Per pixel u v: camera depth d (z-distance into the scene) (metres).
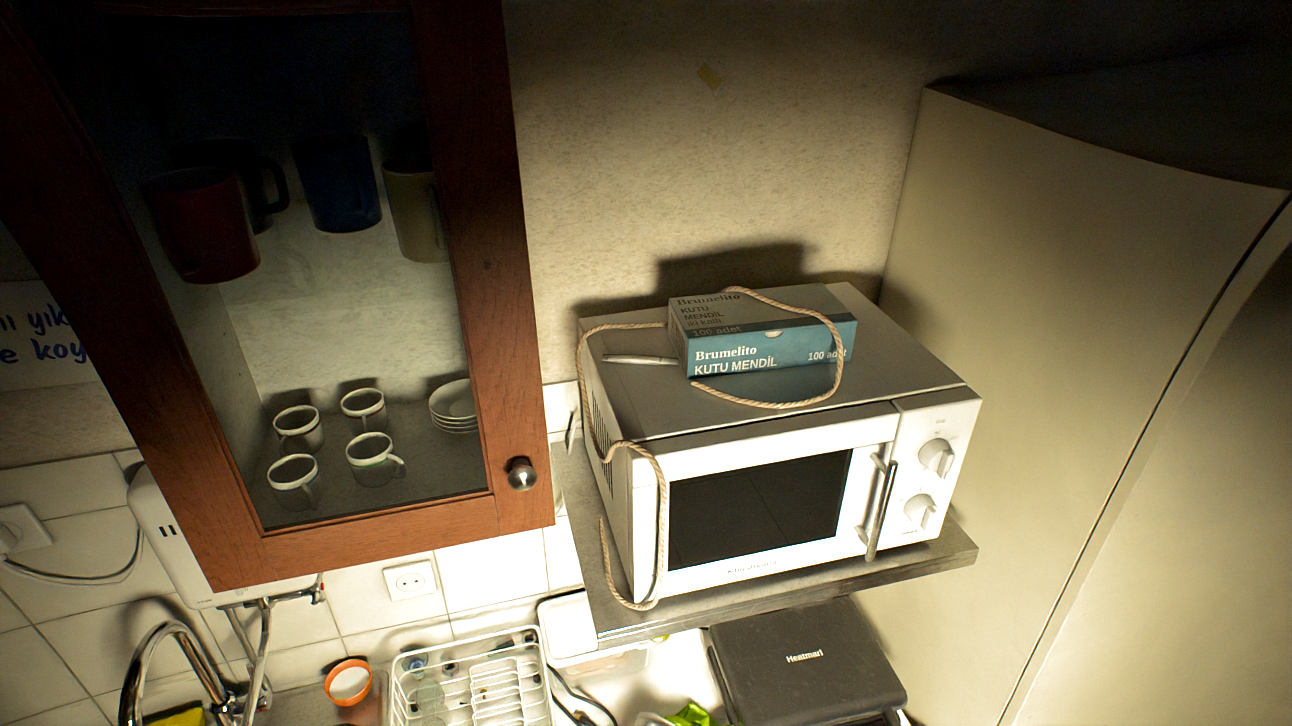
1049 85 1.017
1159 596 0.939
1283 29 1.138
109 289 0.602
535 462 0.818
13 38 0.508
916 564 0.981
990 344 0.974
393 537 0.826
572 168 0.970
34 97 0.524
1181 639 1.016
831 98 1.008
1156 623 0.978
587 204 1.003
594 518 1.058
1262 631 1.036
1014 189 0.890
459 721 1.275
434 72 0.573
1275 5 1.112
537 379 0.757
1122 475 0.802
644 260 1.073
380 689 1.352
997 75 1.053
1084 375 0.829
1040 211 0.856
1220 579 0.943
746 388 0.884
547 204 0.988
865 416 0.835
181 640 1.141
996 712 1.083
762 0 0.913
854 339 0.979
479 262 0.669
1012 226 0.903
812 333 0.897
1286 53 1.031
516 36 0.865
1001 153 0.903
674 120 0.969
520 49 0.874
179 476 0.714
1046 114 0.885
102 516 1.073
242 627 1.262
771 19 0.929
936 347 1.090
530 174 0.960
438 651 1.422
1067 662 0.985
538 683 1.359
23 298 0.890
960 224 0.997
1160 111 0.869
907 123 1.059
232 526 0.762
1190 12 1.081
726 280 1.129
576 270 1.054
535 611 1.435
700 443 0.798
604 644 0.904
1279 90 0.887
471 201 0.636
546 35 0.873
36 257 0.577
